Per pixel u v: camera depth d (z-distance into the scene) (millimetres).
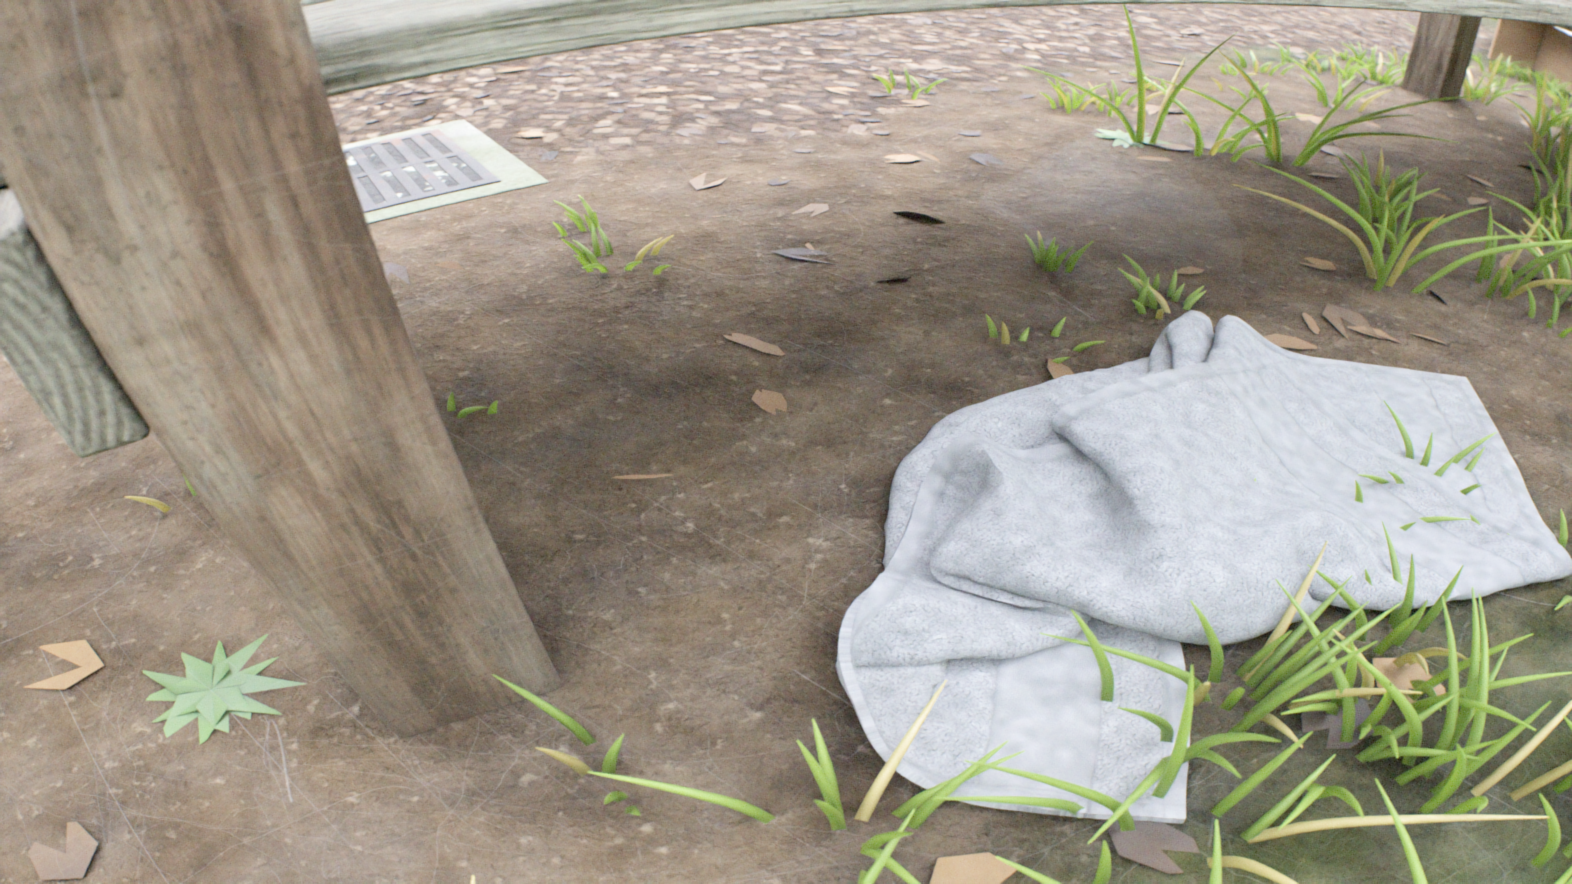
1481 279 653
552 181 830
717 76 1119
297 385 228
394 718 347
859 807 332
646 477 487
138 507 479
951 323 602
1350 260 681
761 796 338
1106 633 390
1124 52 1257
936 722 347
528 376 566
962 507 422
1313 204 775
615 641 401
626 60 1214
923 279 651
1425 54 1122
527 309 633
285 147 183
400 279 682
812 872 310
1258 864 273
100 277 183
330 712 369
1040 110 986
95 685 376
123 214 175
